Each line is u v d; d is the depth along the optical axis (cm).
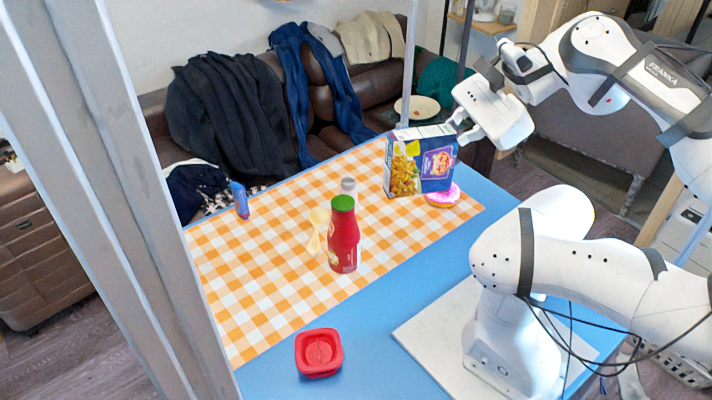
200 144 196.1
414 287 114.7
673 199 215.2
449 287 114.7
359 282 115.6
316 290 113.8
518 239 72.7
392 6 272.5
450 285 115.2
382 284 115.3
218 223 129.9
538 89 82.5
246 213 129.9
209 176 178.7
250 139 197.3
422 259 121.1
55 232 182.0
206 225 129.3
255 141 197.9
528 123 80.1
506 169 288.4
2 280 176.3
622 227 253.1
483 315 92.2
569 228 76.7
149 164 8.9
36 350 198.0
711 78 374.9
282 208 134.3
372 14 244.0
